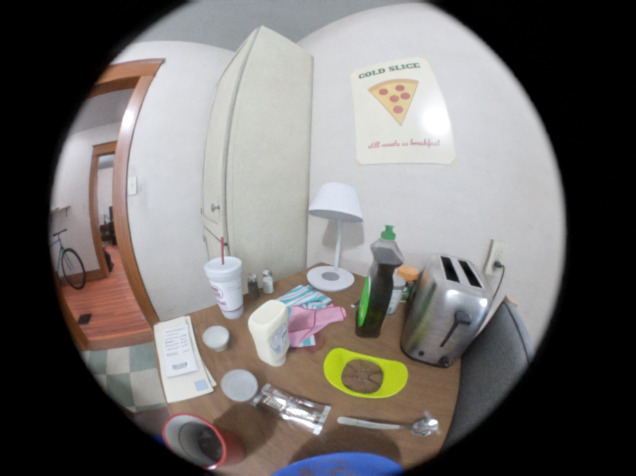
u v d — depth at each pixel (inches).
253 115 18.13
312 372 8.23
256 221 22.89
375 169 20.78
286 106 21.83
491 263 9.25
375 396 5.26
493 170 8.22
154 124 18.66
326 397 6.05
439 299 6.99
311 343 11.09
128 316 24.48
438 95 10.36
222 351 8.94
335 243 28.08
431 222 16.27
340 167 24.93
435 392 3.89
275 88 19.01
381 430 2.69
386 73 14.21
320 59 21.37
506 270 7.67
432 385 4.64
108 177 65.93
